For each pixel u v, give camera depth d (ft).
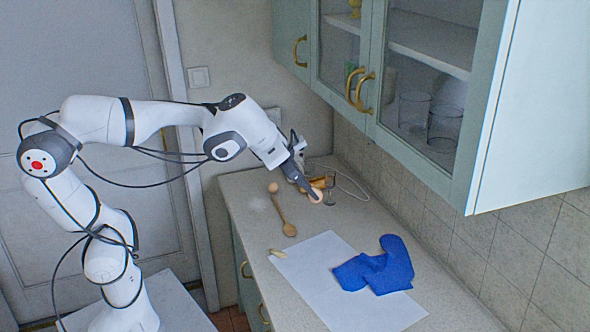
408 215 5.176
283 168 3.584
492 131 2.332
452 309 4.120
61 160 3.056
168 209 7.836
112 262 3.496
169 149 7.271
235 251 7.098
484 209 2.609
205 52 5.835
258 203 5.837
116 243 3.577
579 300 3.090
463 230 4.212
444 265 4.631
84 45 6.189
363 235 5.157
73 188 3.438
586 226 2.927
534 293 3.484
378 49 3.198
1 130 6.350
